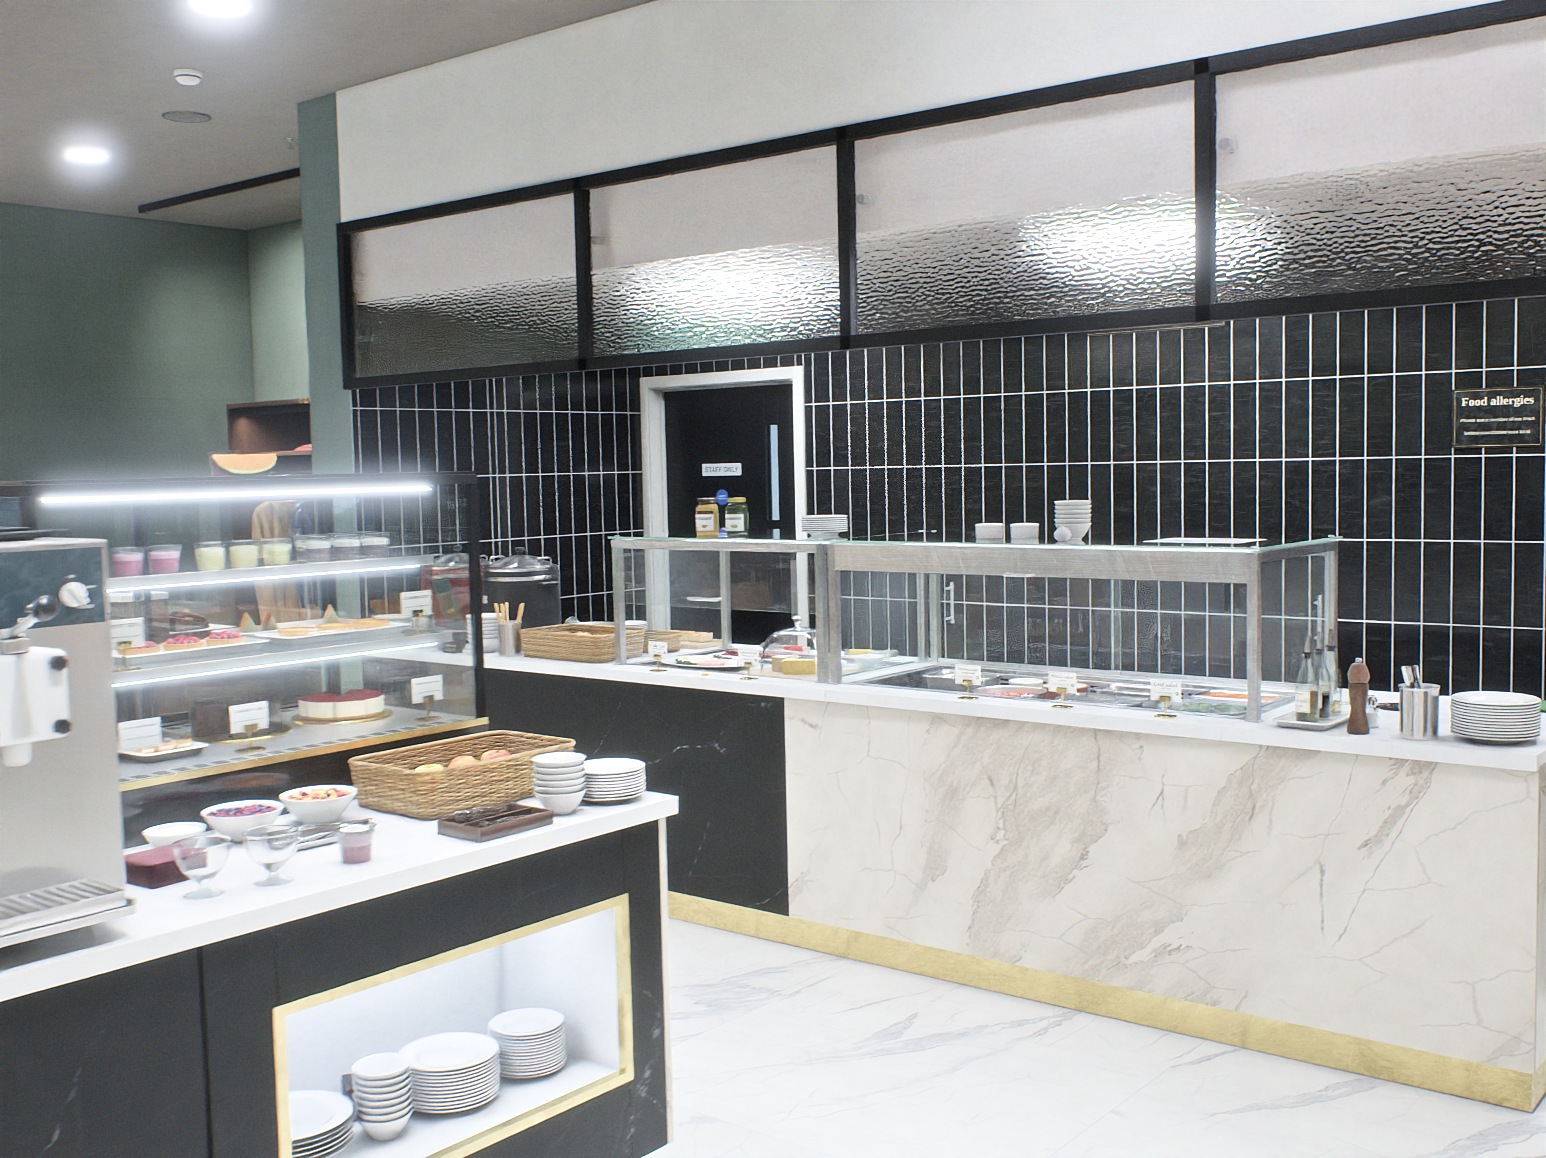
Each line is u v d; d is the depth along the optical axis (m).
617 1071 3.394
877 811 4.987
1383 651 5.702
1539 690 5.374
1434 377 5.520
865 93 4.804
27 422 9.024
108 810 2.573
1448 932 3.888
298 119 6.681
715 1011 4.638
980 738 4.721
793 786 5.200
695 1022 4.550
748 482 7.704
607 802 3.401
